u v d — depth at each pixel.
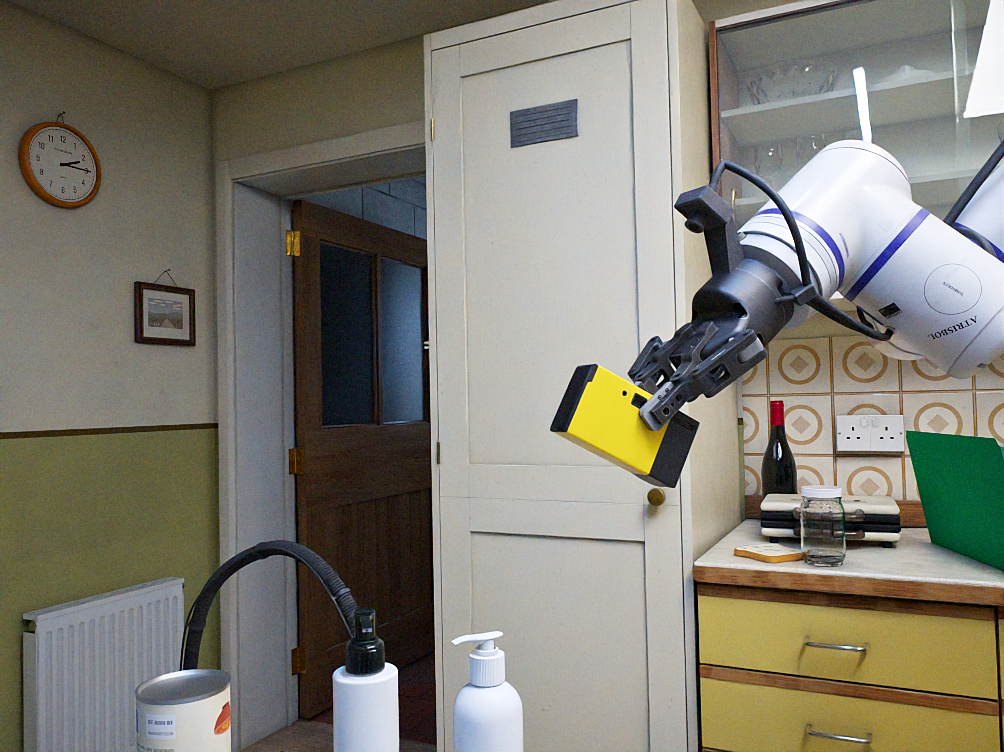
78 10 2.347
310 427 3.148
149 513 2.653
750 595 1.513
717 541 1.799
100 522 2.490
